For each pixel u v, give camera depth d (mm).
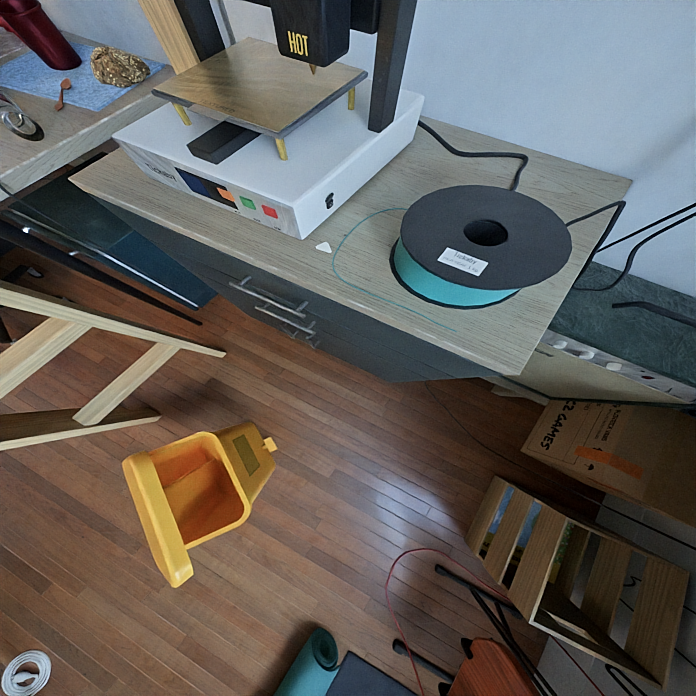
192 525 642
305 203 259
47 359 483
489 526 797
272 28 399
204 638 754
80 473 899
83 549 824
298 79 259
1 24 469
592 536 845
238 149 272
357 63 391
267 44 281
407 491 892
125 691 714
